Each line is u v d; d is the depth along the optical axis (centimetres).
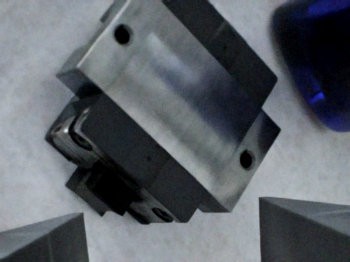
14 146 21.0
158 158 20.7
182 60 21.1
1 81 20.7
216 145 21.8
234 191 22.2
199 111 21.5
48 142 21.4
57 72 20.6
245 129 22.4
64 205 21.9
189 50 21.3
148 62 20.5
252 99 22.6
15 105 21.0
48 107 21.6
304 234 8.7
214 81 21.8
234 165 22.2
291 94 26.8
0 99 20.7
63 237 9.8
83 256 10.9
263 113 22.8
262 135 22.8
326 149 27.8
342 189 28.2
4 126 20.8
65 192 21.9
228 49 22.1
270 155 26.2
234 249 25.4
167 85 20.9
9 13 20.8
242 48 22.3
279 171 26.5
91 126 19.6
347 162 28.4
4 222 20.9
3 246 8.2
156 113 20.7
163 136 20.8
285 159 26.6
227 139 22.1
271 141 23.0
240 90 22.3
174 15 21.0
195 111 21.4
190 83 21.3
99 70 19.7
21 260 8.0
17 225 21.1
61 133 20.5
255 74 22.7
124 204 21.4
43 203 21.5
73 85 20.4
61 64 21.8
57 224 9.8
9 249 8.0
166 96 20.9
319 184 27.6
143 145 20.5
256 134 22.6
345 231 7.4
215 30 21.8
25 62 21.1
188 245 24.4
